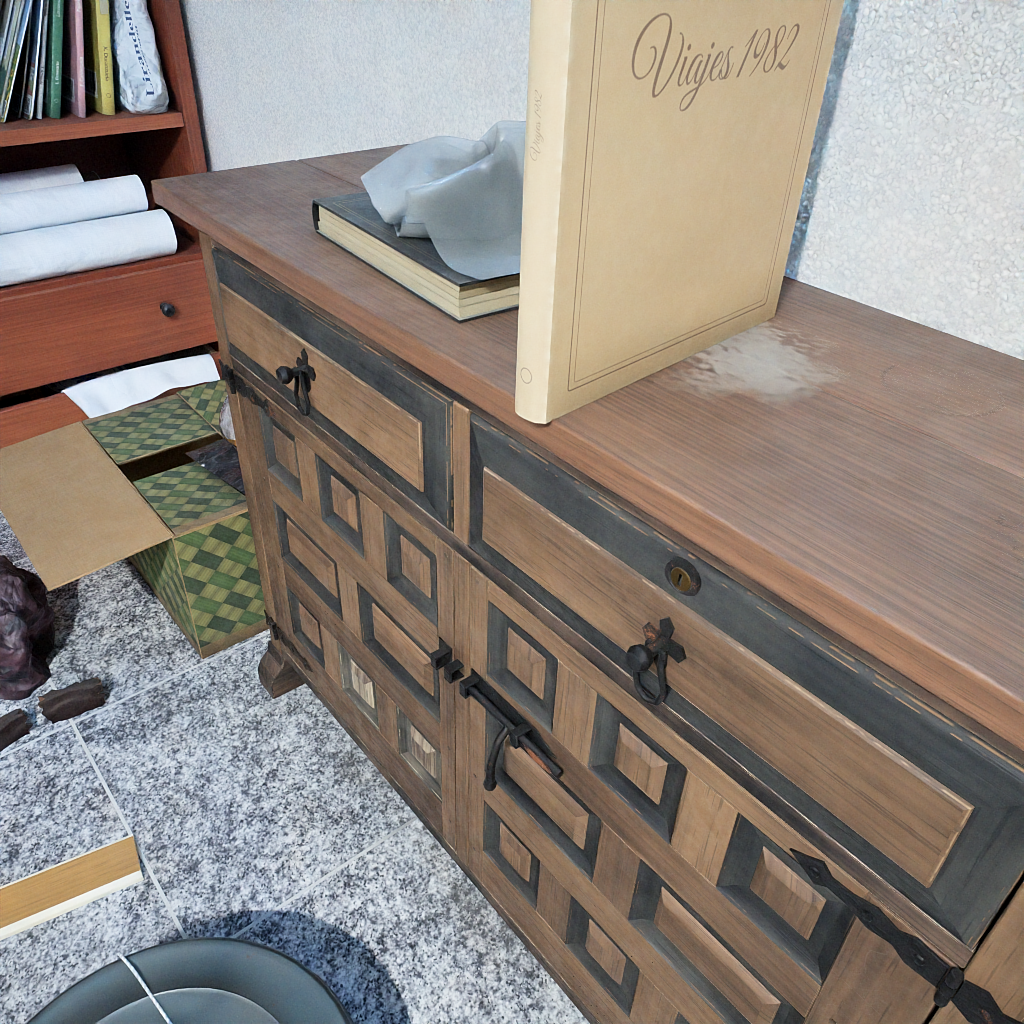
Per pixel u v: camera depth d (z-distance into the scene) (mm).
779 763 520
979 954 467
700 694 555
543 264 488
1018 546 457
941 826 441
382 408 759
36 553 1255
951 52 638
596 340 546
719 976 682
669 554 544
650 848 693
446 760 965
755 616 503
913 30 652
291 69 1376
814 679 480
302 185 977
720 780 590
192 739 1295
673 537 540
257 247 812
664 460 517
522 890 934
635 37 453
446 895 1106
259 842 1158
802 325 694
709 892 649
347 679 1150
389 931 1065
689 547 532
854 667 462
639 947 766
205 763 1260
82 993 874
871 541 456
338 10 1220
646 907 745
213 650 1436
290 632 1260
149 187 1942
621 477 520
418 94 1146
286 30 1347
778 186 619
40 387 2010
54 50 1514
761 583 461
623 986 836
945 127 659
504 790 874
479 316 682
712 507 478
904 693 445
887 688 450
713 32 495
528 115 453
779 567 447
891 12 660
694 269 589
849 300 742
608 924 798
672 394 587
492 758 793
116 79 1620
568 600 636
